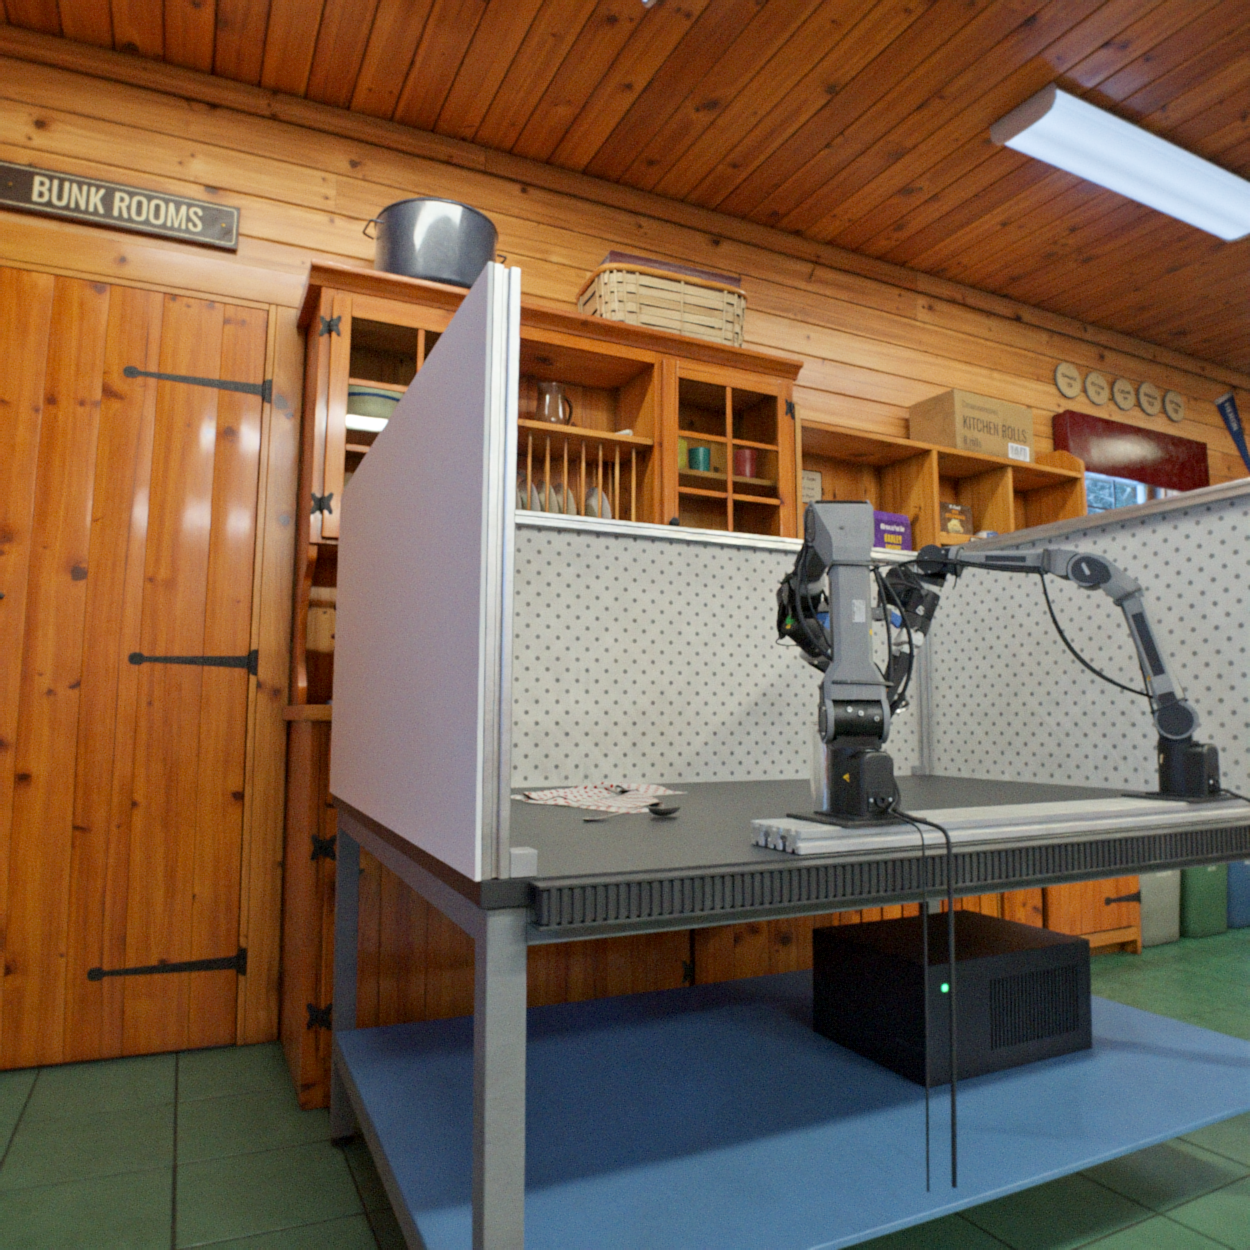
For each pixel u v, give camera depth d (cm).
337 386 229.7
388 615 136.9
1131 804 135.0
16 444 224.4
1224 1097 146.7
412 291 240.9
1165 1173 166.4
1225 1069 158.7
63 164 236.3
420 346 240.6
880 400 355.4
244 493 247.6
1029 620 228.4
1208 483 434.0
